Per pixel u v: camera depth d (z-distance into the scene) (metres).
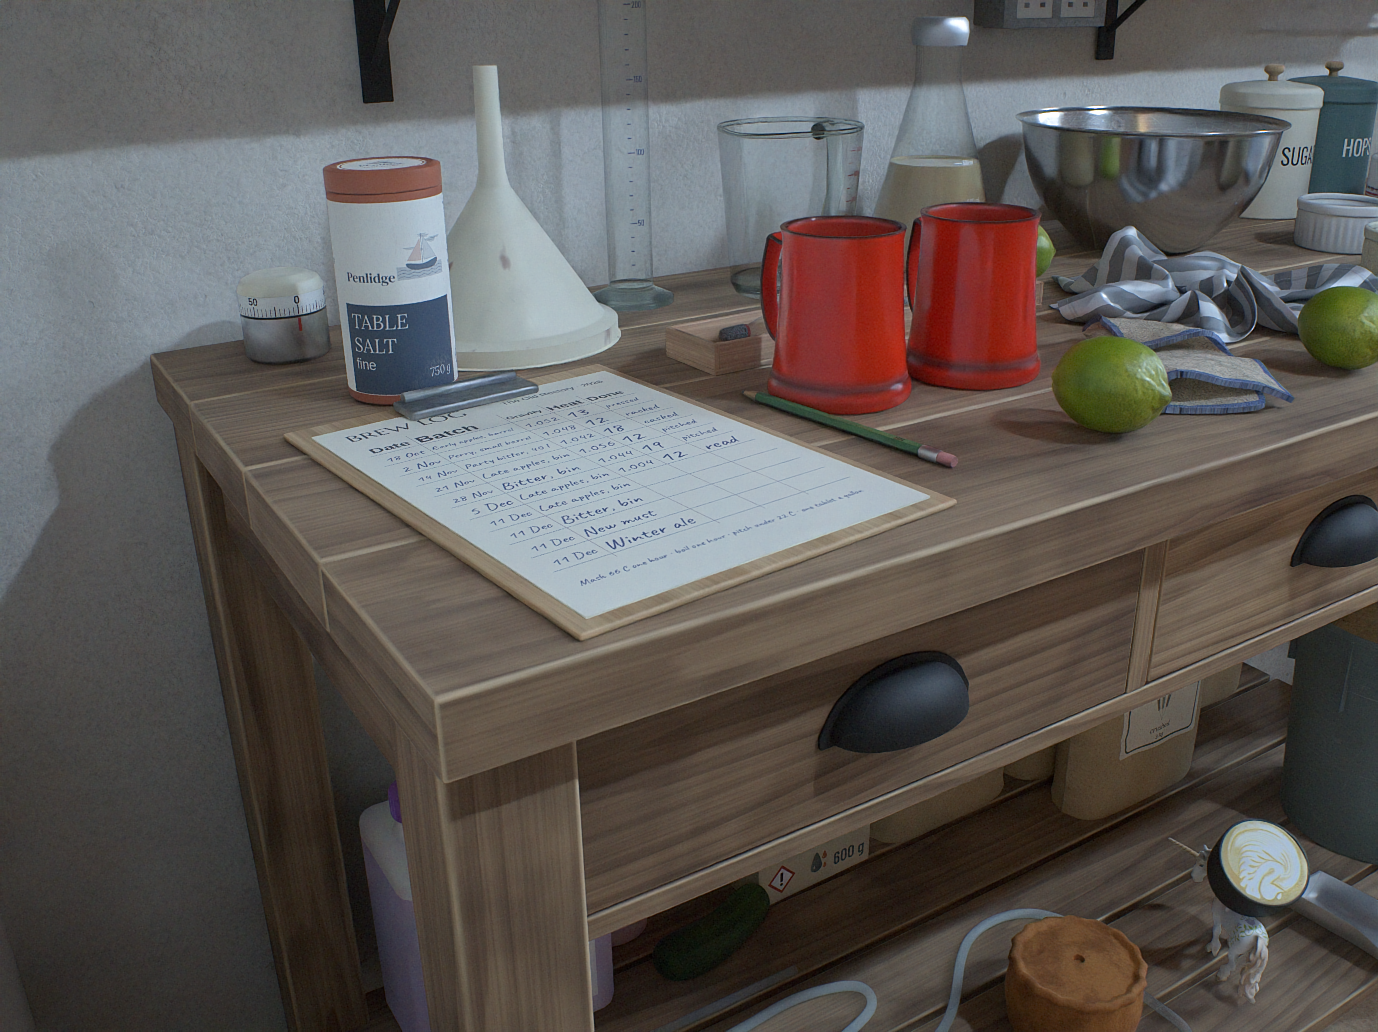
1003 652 0.721
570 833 0.577
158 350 0.967
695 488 0.667
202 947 1.152
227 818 1.124
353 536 0.629
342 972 1.141
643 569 0.577
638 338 0.967
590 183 1.114
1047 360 0.896
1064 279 1.097
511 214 0.919
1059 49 1.352
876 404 0.789
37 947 1.066
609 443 0.734
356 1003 1.160
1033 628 0.729
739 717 0.628
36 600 0.977
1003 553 0.632
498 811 0.552
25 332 0.913
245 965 1.182
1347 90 1.426
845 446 0.738
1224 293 0.989
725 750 0.630
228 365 0.921
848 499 0.649
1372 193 1.299
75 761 1.034
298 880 1.086
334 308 1.030
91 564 0.991
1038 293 1.029
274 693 1.018
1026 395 0.826
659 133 1.134
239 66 0.932
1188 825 1.427
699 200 1.178
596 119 1.098
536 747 0.517
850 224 0.822
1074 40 1.359
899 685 0.664
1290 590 0.869
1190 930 1.268
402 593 0.569
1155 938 1.259
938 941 1.264
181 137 0.927
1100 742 1.401
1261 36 1.518
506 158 1.066
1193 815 1.444
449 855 0.546
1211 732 1.603
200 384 0.877
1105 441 0.739
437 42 1.004
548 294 0.917
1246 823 1.181
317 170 0.987
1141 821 1.437
